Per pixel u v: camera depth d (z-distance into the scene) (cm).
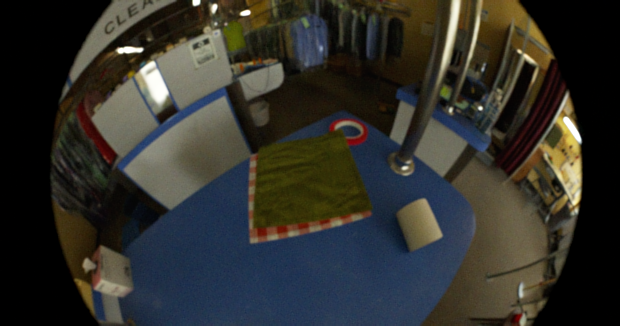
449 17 8.9
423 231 20.5
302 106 237.8
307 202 32.6
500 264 62.4
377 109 223.1
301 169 38.2
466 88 68.3
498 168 134.1
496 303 39.2
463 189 124.7
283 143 44.8
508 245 69.3
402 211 24.8
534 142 54.8
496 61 83.9
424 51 185.6
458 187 127.3
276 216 31.0
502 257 65.5
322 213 30.8
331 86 286.3
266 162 40.5
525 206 84.2
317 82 305.3
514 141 85.6
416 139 28.5
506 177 121.8
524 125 64.1
